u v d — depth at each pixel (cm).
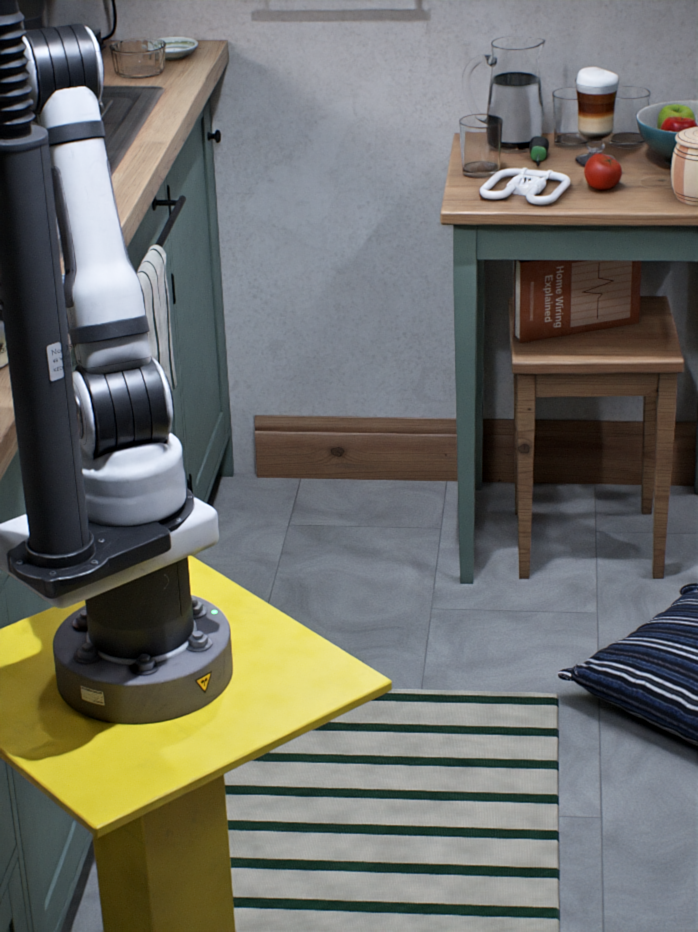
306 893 293.0
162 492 179.7
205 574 209.7
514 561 377.8
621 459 401.3
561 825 306.1
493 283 388.6
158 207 330.2
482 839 303.0
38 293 162.1
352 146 378.7
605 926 285.2
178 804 194.9
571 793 313.2
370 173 380.8
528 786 314.4
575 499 398.9
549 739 325.5
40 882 261.4
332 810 310.5
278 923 287.3
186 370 357.8
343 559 380.5
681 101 359.1
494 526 390.1
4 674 193.9
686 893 291.1
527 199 336.5
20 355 164.7
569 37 365.0
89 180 174.3
